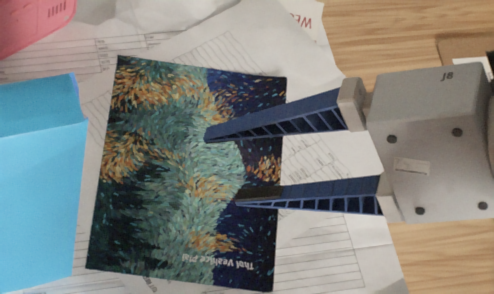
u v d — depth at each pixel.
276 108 0.857
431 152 0.815
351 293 1.109
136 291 1.081
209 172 1.150
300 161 1.171
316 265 1.119
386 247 1.138
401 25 1.271
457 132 0.796
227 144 1.169
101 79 1.187
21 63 1.184
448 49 1.260
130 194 1.128
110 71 1.193
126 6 1.235
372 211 0.887
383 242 1.140
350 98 0.817
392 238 1.144
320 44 1.244
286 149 1.175
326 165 1.173
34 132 0.896
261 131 0.864
